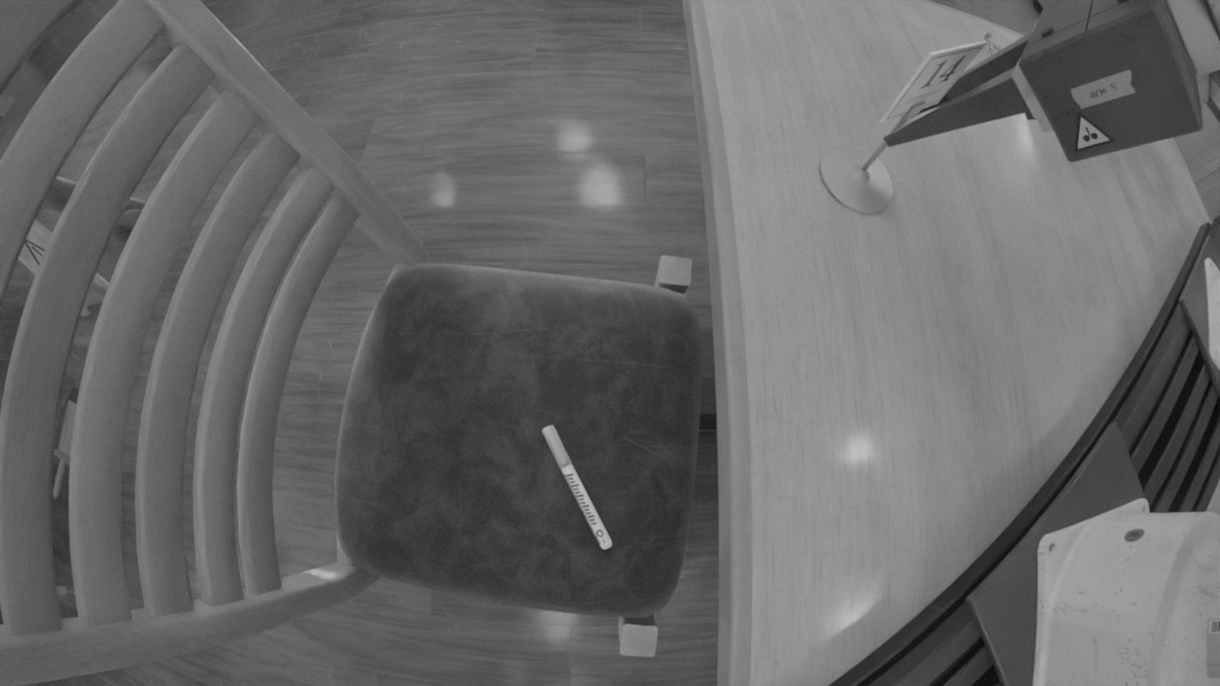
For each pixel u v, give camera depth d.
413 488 0.453
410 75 1.214
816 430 0.252
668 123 1.184
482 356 0.498
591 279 0.559
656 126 1.179
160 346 0.268
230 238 0.319
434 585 0.445
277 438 0.905
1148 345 0.267
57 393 0.179
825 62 0.338
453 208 1.085
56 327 0.179
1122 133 0.105
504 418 0.481
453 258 1.047
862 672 0.201
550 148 1.145
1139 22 0.076
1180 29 0.079
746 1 0.357
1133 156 0.356
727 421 0.255
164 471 0.259
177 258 1.020
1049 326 0.279
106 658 0.157
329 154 0.385
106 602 0.177
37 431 0.160
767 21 0.350
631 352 0.506
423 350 0.497
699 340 0.544
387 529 0.441
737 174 0.298
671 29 1.303
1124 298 0.293
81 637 0.145
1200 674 0.082
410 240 0.567
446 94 1.192
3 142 1.182
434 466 0.462
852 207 0.292
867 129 0.318
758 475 0.243
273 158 0.336
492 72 1.221
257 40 1.282
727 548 0.240
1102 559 0.158
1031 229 0.304
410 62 1.231
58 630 0.134
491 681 0.789
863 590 0.225
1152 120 0.092
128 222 1.049
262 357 0.381
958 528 0.236
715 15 0.348
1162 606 0.110
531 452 0.472
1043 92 0.122
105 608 0.175
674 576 0.463
